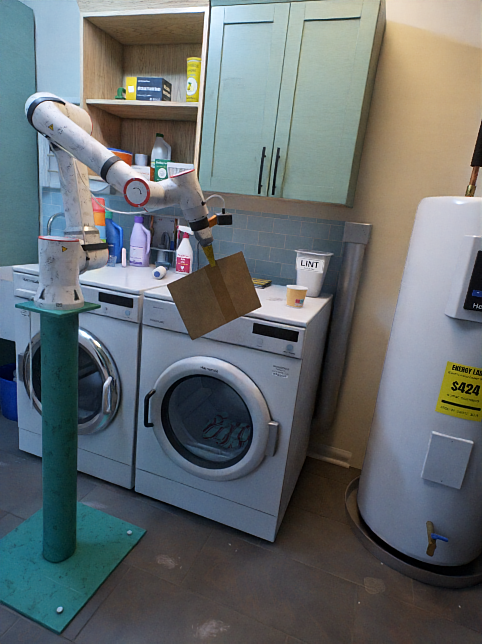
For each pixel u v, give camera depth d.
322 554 1.689
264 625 1.372
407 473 1.613
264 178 1.833
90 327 1.787
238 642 1.309
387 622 1.434
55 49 2.430
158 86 1.962
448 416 1.494
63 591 1.398
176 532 1.715
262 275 2.275
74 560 1.519
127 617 1.348
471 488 1.539
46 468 1.408
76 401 1.397
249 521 1.710
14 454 2.103
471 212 1.358
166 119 2.250
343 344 2.095
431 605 1.520
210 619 1.371
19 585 1.403
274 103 1.754
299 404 1.647
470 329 1.410
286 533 1.777
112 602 1.392
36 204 2.656
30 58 2.432
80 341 1.760
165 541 1.663
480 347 1.409
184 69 2.177
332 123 1.699
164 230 2.420
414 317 1.552
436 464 1.534
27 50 2.406
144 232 2.224
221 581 1.514
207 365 1.571
